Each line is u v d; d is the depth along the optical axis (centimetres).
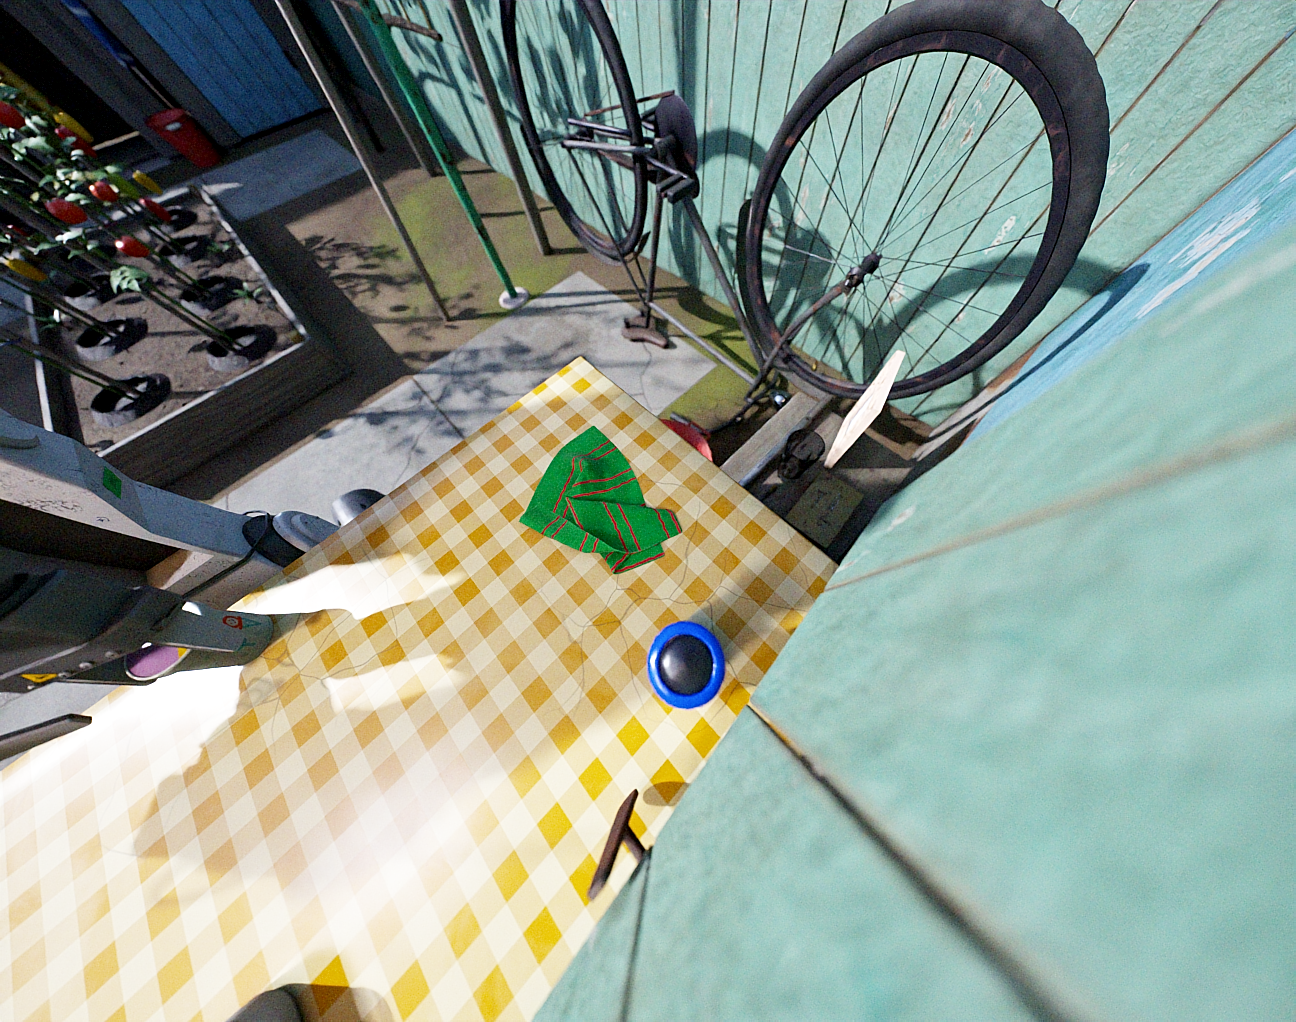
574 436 45.6
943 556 13.7
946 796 6.9
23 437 32.0
